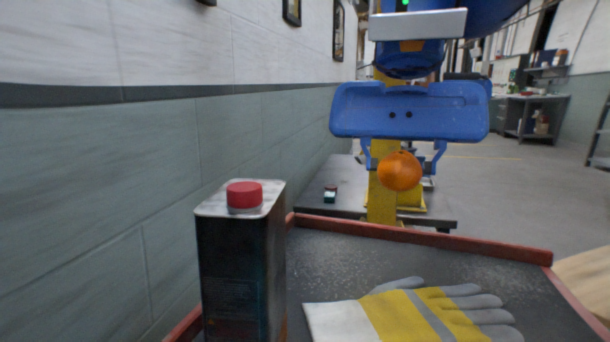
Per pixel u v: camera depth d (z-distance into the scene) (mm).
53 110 465
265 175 1316
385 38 343
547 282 523
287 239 652
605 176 4136
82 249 519
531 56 6578
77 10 498
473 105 417
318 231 685
